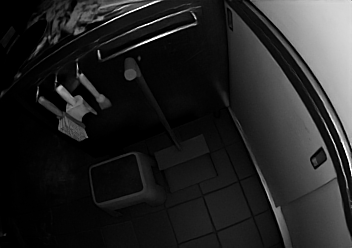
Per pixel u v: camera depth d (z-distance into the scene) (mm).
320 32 260
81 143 1067
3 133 1770
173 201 1205
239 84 880
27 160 1536
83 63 659
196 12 622
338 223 377
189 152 1184
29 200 1390
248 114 921
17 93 631
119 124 1035
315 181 479
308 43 319
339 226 369
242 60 726
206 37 736
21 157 1567
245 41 623
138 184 1050
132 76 518
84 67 679
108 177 1095
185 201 1193
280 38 400
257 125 852
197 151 1178
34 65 538
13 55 646
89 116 909
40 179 1438
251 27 499
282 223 926
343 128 303
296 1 275
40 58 542
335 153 328
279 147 690
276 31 409
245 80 785
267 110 684
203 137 1201
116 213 1174
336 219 392
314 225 564
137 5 525
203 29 699
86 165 1400
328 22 218
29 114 1731
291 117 526
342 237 350
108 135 1086
